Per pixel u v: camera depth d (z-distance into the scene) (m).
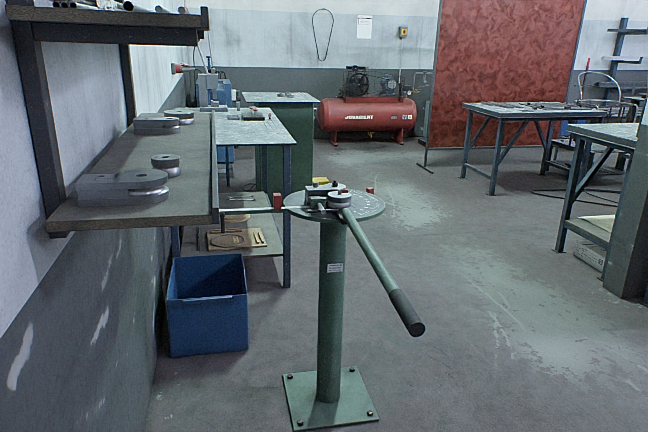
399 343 2.503
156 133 1.594
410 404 2.092
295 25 6.851
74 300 1.100
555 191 5.116
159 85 3.012
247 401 2.084
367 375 2.261
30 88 0.867
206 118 1.911
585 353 2.475
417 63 7.376
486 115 4.941
